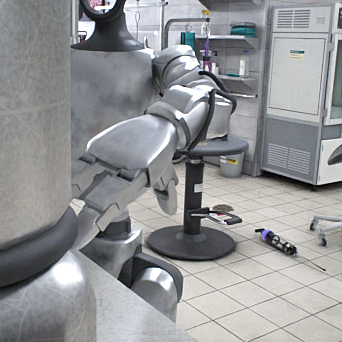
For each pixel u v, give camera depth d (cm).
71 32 397.7
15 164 7.0
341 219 324.4
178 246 293.1
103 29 95.4
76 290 8.1
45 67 7.2
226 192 418.9
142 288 99.2
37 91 7.1
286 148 445.6
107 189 49.1
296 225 347.1
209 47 504.3
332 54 399.0
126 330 47.9
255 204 390.0
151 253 291.2
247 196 410.1
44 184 7.5
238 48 472.1
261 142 470.8
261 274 269.8
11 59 6.6
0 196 6.9
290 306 237.4
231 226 340.2
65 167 8.2
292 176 443.5
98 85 92.5
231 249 296.2
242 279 263.1
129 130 54.5
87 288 8.4
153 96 94.1
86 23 703.5
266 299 243.1
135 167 50.5
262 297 244.9
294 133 437.2
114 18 93.5
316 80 412.6
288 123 441.3
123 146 52.3
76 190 52.3
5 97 6.7
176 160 514.6
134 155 50.9
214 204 385.9
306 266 282.0
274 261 286.9
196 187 294.9
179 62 86.6
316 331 217.0
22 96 6.9
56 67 7.5
